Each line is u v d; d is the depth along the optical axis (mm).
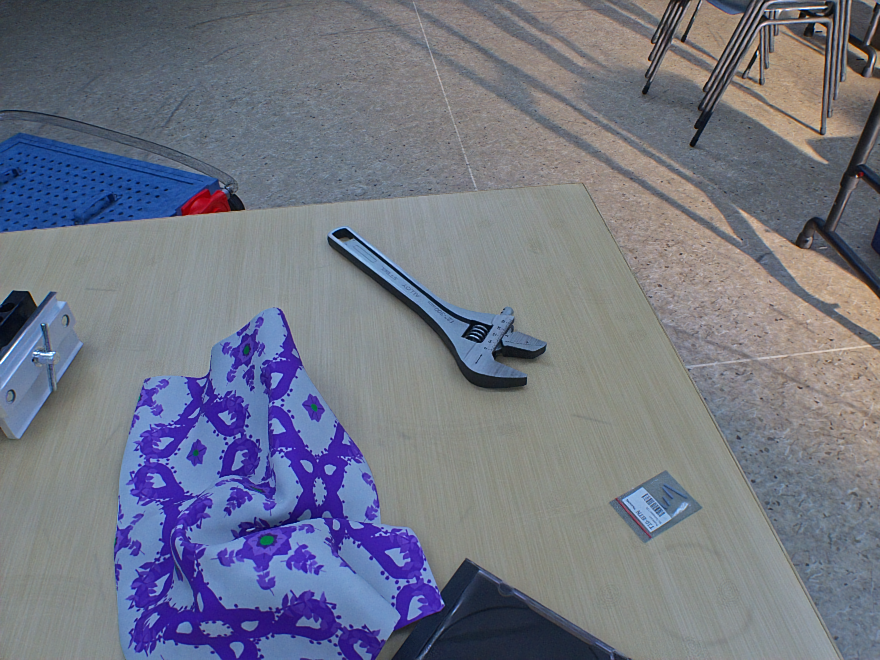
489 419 580
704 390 1618
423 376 617
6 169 1993
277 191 2280
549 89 2842
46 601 465
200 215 811
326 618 404
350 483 518
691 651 437
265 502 473
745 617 453
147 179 2003
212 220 802
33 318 581
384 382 612
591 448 557
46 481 537
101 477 540
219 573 406
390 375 618
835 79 2387
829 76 2374
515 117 2656
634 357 632
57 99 2841
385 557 470
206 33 3372
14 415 563
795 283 1905
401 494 527
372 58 3103
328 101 2779
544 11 3545
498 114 2676
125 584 472
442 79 2924
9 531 505
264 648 420
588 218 797
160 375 621
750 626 448
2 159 2108
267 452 521
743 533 498
